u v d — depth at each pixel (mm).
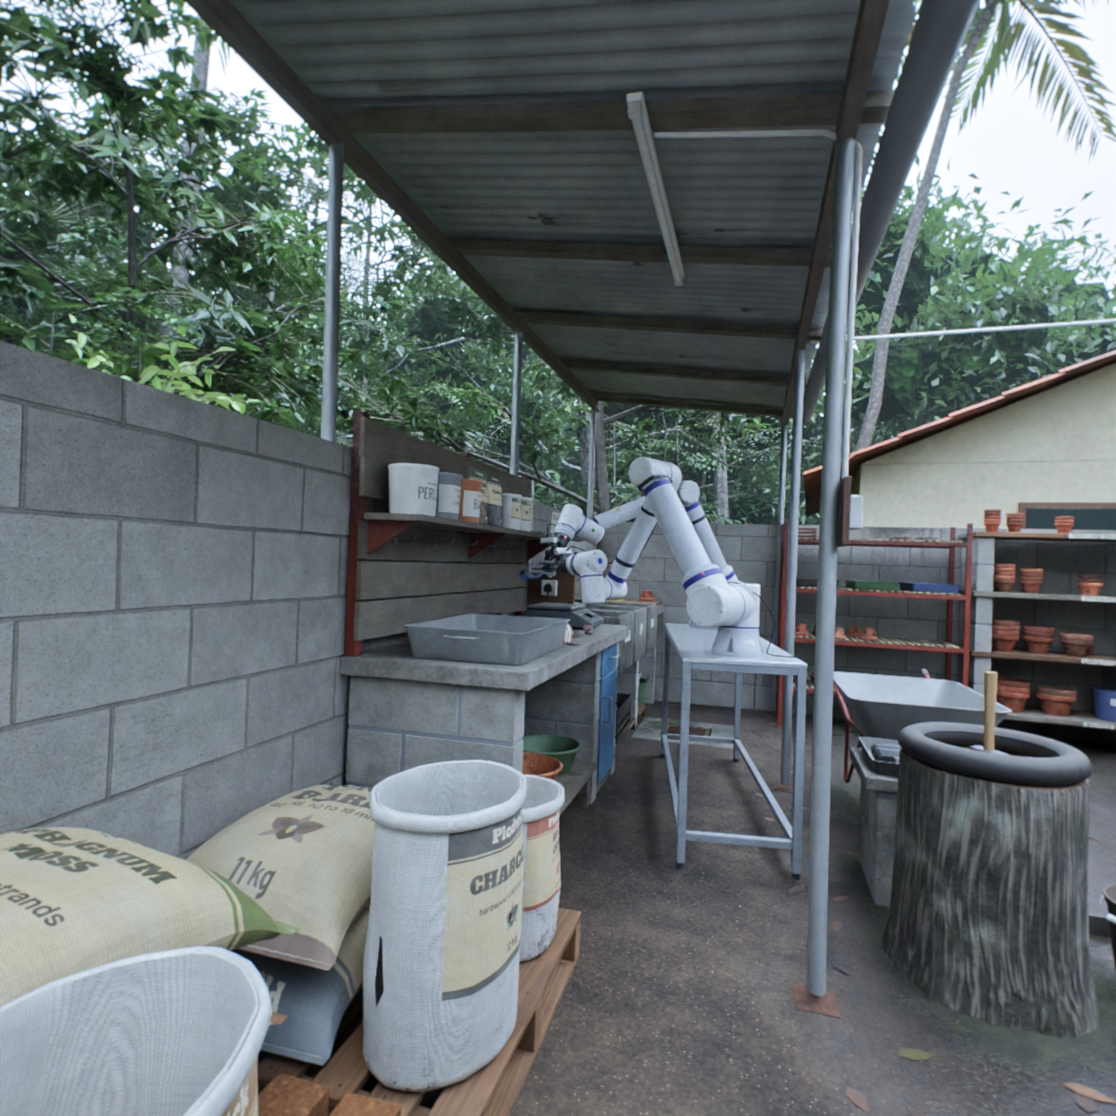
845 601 5466
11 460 1295
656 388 5531
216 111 7139
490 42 1923
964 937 1887
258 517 1920
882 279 22614
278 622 2015
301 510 2098
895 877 2144
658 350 4528
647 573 5895
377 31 1947
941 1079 1623
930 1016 1845
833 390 1866
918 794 2005
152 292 7040
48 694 1376
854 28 1685
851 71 1626
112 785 1519
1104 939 2289
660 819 3138
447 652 2299
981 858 1874
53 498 1371
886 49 1735
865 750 2642
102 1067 841
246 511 1874
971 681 4894
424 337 20542
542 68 1980
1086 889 1886
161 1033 861
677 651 3001
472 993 1348
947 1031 1790
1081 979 1850
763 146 2182
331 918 1453
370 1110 1110
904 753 2129
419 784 1633
